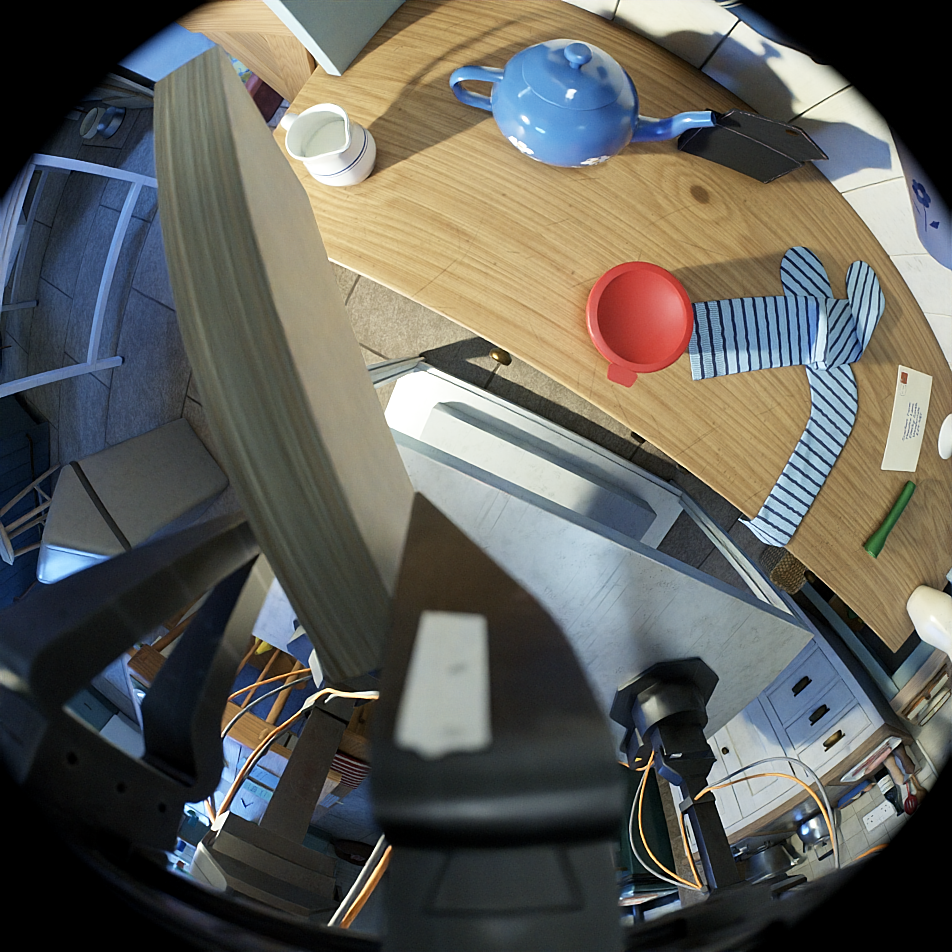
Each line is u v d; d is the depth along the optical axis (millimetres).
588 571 528
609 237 342
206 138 54
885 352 327
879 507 407
